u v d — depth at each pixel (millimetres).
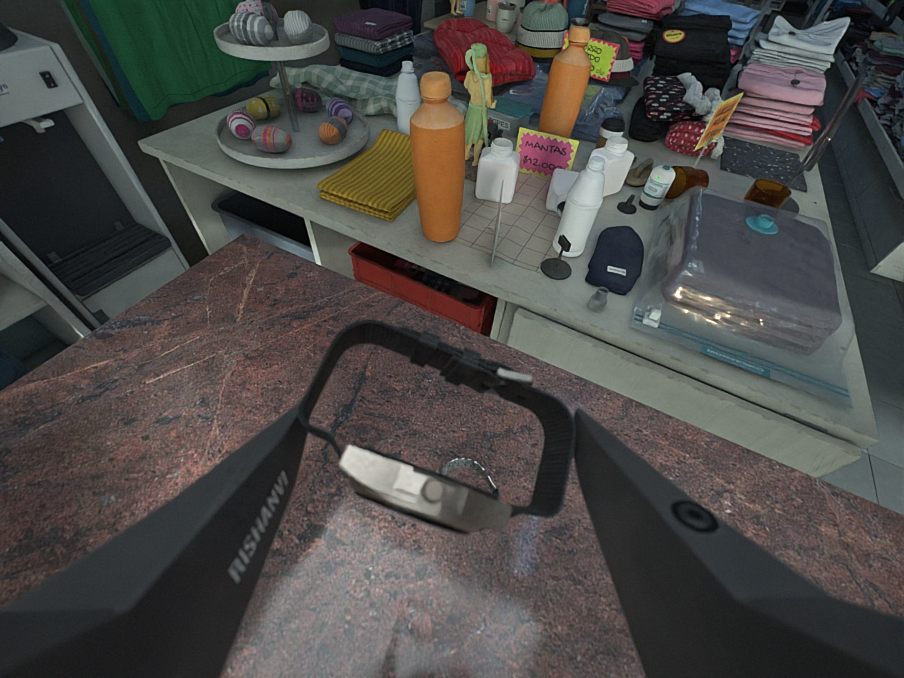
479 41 1398
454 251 815
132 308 527
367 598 339
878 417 1516
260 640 316
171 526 67
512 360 517
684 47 1372
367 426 442
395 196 873
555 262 801
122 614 53
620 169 947
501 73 1276
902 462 1398
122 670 54
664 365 691
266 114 1047
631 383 725
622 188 1039
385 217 863
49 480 381
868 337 1801
